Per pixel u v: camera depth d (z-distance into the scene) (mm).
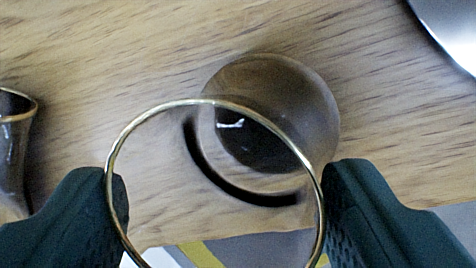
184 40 151
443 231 57
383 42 129
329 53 135
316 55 137
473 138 130
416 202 143
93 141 182
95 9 158
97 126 178
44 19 168
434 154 136
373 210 64
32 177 203
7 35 177
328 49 135
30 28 172
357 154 144
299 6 133
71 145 187
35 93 183
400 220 60
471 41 110
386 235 58
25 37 174
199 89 156
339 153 146
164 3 148
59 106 181
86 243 71
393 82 132
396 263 52
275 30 138
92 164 187
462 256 52
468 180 135
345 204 72
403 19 124
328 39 134
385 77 132
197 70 153
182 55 153
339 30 132
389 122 137
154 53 157
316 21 133
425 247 54
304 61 139
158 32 153
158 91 162
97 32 162
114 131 176
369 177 74
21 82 184
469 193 136
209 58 150
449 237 56
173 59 155
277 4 135
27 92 185
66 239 61
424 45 125
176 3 147
